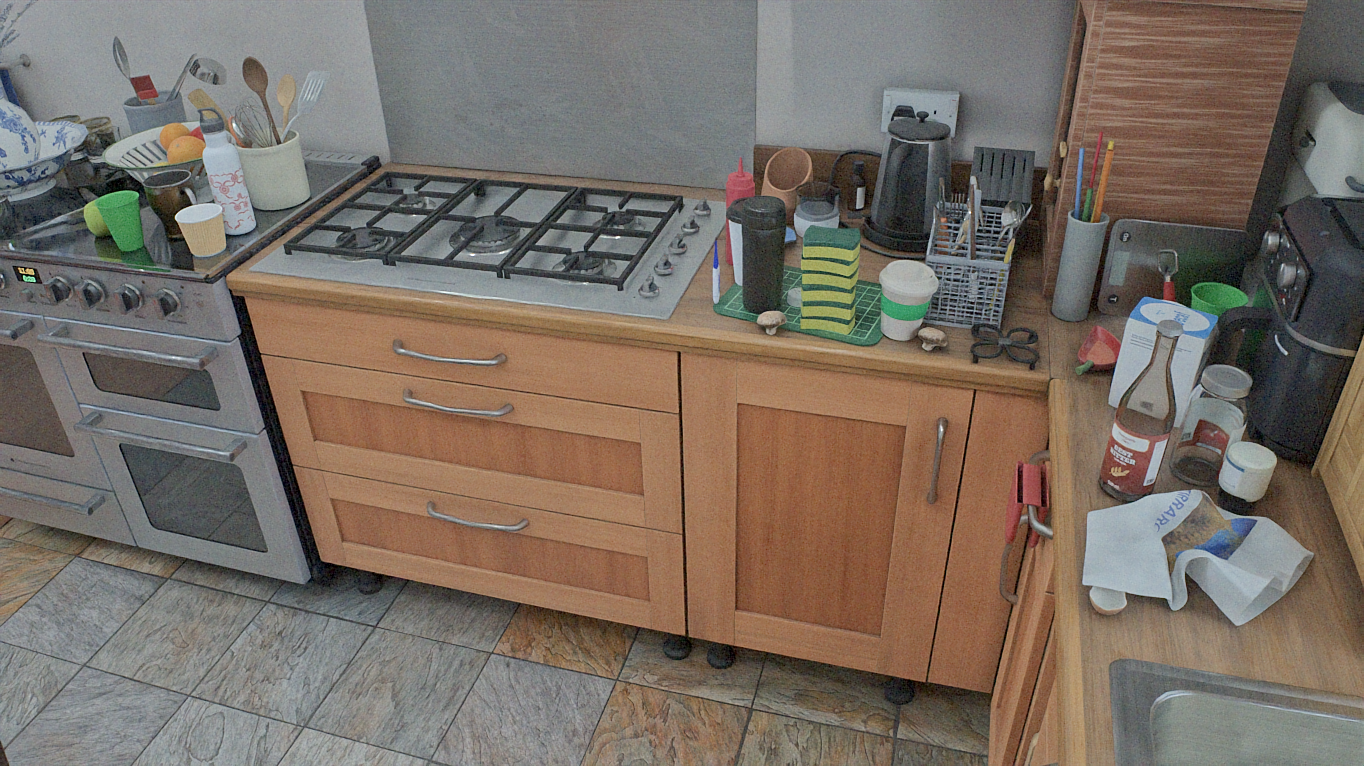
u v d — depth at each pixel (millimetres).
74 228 2103
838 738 2074
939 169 1869
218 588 2491
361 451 2105
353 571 2536
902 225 1915
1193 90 1513
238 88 2438
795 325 1695
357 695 2198
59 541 2651
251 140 2048
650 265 1900
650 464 1896
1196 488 1310
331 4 2247
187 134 2223
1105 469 1293
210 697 2197
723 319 1726
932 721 2101
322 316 1933
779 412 1760
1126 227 1638
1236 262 1610
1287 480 1317
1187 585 1161
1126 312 1694
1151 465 1250
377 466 2115
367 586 2463
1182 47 1486
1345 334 1226
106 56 2498
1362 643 1074
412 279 1879
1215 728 1040
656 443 1865
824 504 1840
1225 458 1252
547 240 2060
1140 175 1604
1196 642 1087
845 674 2216
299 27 2301
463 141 2337
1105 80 1543
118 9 2413
